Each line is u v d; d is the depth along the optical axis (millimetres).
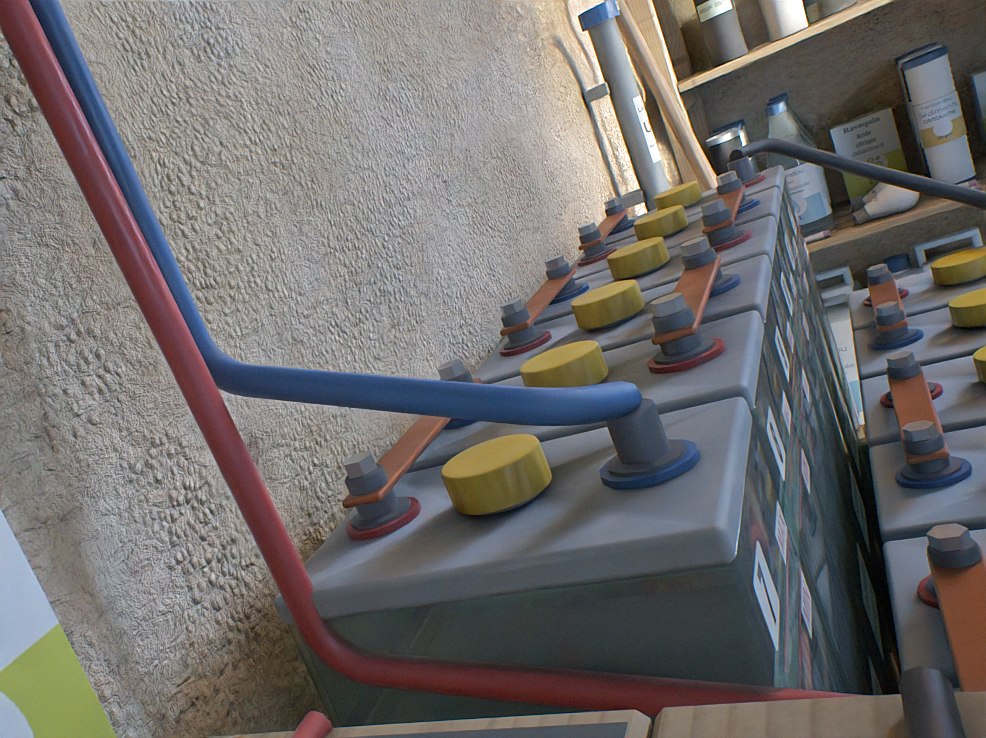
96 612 405
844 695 347
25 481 400
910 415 704
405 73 878
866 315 1014
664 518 364
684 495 376
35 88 394
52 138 459
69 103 395
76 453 433
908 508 627
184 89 583
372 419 681
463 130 969
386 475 484
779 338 635
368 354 711
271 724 498
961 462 643
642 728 241
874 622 688
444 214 893
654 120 1982
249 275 580
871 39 1982
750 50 1974
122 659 412
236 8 647
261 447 556
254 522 430
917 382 753
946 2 1914
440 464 559
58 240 449
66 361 441
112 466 447
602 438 476
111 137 421
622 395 395
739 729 224
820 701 222
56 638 267
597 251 990
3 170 431
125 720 399
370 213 751
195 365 416
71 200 462
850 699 219
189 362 415
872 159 1968
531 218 1099
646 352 590
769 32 1802
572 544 375
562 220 1219
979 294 874
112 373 465
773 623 369
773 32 1792
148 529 458
